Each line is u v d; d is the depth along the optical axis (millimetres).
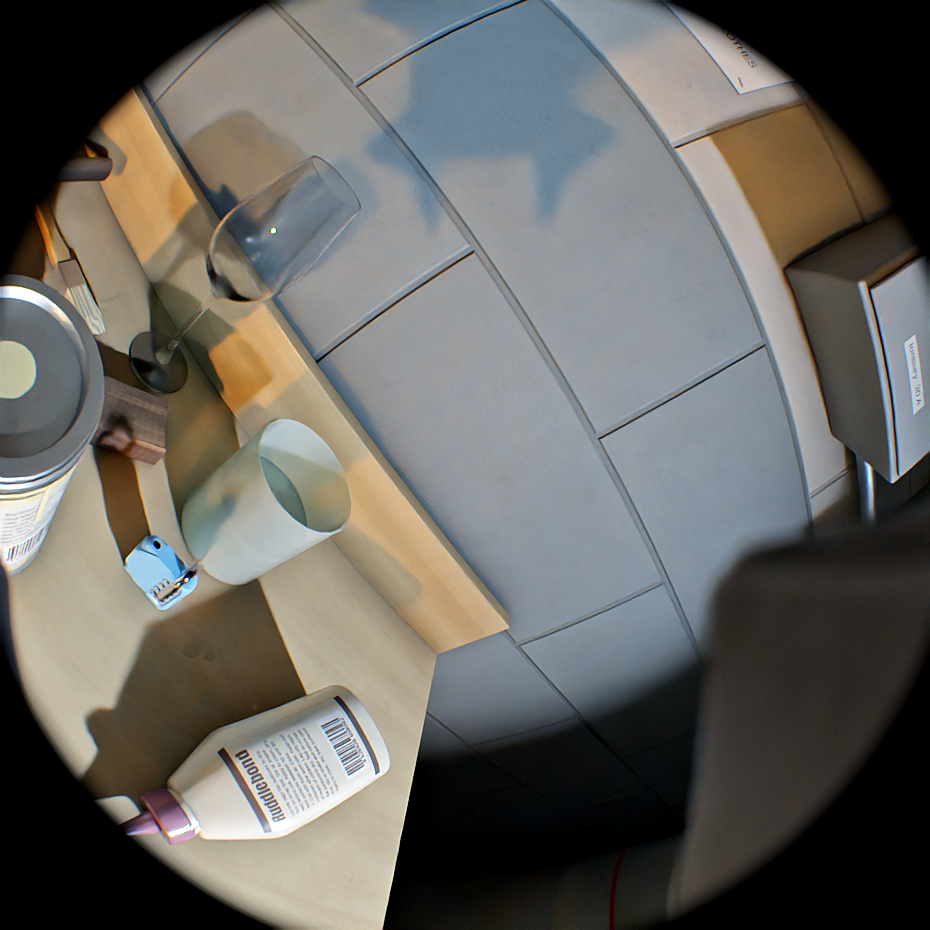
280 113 300
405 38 262
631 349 376
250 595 325
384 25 254
